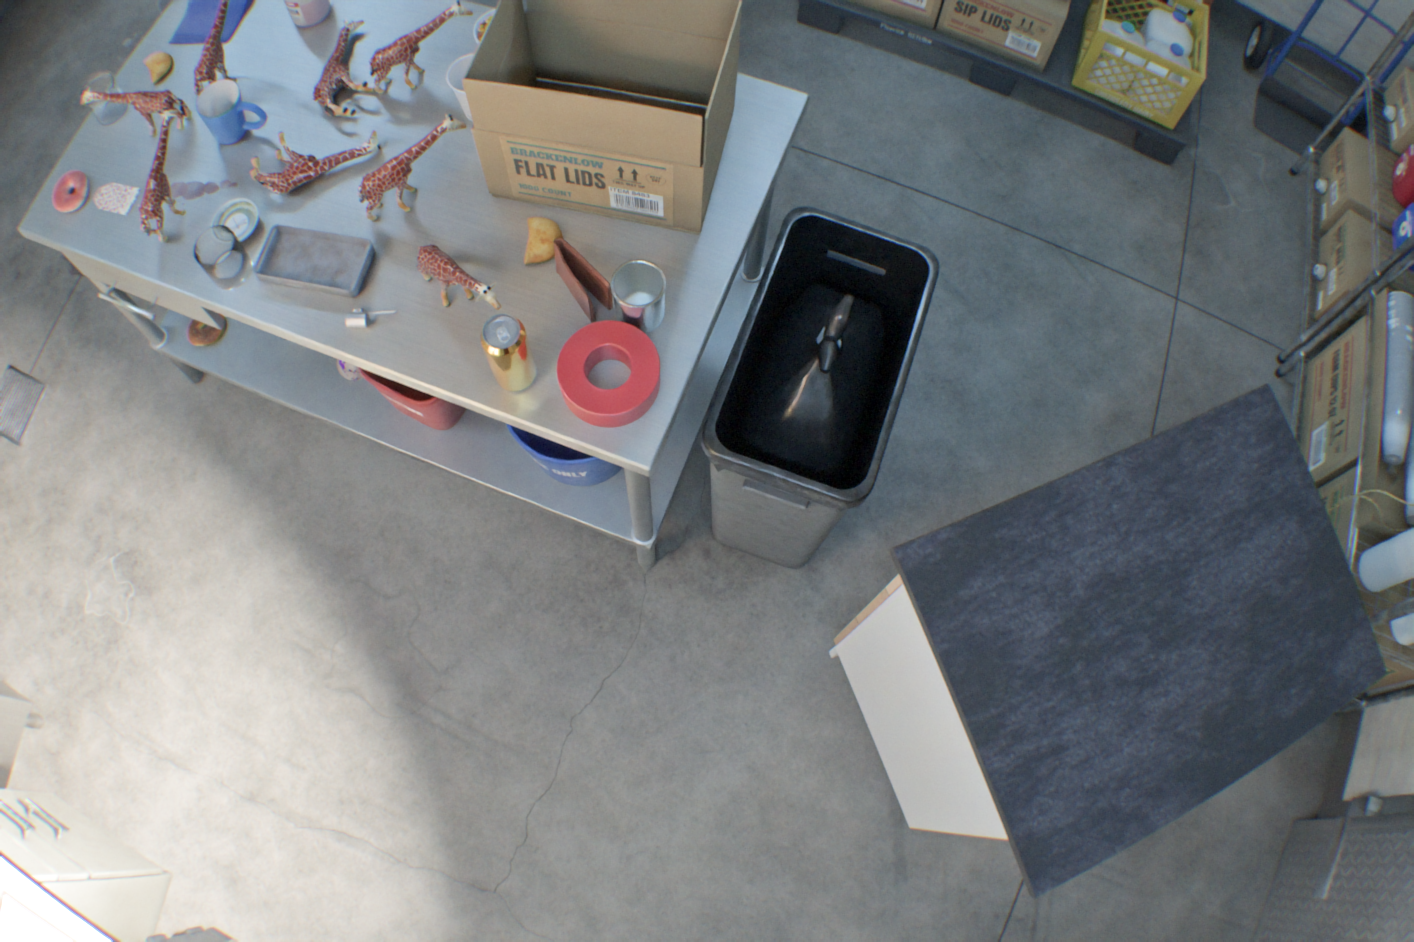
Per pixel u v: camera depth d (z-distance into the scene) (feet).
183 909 7.035
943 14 8.844
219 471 8.162
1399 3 8.242
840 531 8.112
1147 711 4.971
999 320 8.688
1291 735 4.916
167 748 7.444
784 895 7.265
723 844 7.380
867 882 7.297
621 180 5.171
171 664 7.657
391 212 5.566
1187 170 9.273
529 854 7.324
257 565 7.932
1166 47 8.262
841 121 9.271
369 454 8.231
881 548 8.077
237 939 6.992
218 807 7.322
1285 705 4.969
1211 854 7.314
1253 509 5.311
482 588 7.927
